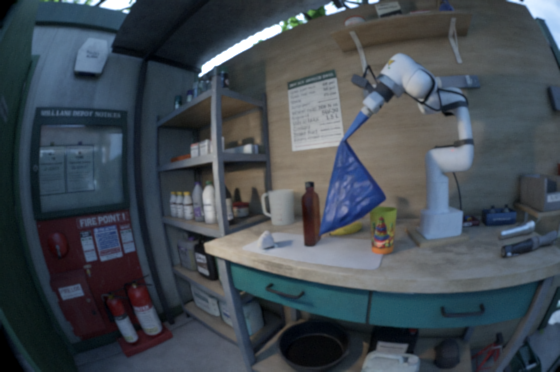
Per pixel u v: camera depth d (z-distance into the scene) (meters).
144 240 1.153
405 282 0.373
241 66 1.333
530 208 0.408
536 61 0.344
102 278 0.864
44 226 0.557
